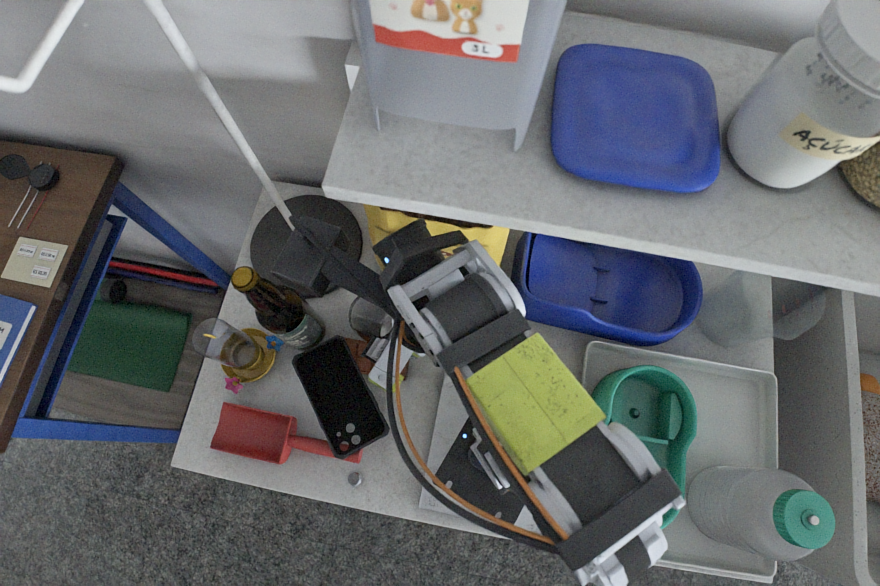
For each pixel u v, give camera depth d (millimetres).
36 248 785
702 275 773
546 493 296
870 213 352
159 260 1561
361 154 366
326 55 547
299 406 707
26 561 1390
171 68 614
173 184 966
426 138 371
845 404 696
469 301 352
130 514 1439
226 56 576
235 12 506
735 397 709
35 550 1400
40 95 726
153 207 1110
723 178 361
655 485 290
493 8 237
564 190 356
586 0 420
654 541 321
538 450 310
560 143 351
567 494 299
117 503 1449
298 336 660
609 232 346
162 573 1388
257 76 603
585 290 749
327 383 681
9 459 1485
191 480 1473
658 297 756
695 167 346
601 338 740
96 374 1375
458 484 650
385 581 1388
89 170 836
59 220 804
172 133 774
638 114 361
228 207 1029
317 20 499
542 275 724
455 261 391
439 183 358
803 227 348
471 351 339
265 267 761
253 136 741
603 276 767
